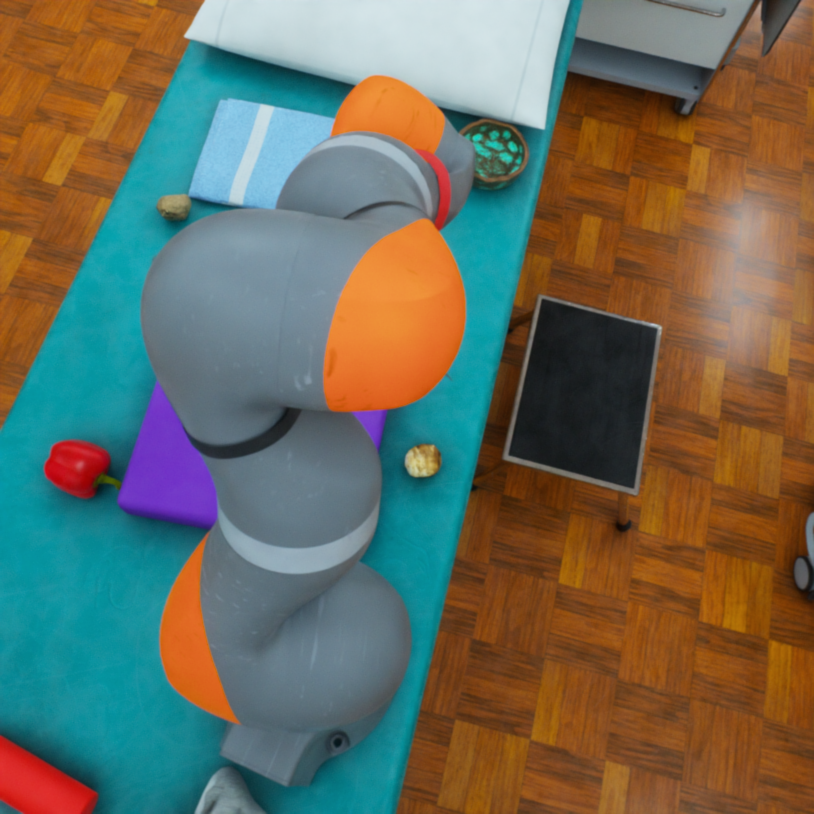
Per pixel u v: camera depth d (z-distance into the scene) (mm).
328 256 580
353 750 1172
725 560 1946
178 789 1134
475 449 1372
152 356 620
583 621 1863
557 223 2281
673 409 2088
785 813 1742
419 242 633
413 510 1315
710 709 1811
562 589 1888
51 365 1362
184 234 607
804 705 1831
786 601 1919
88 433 1320
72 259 2116
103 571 1239
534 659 1822
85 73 2351
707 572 1931
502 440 2018
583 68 2365
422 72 1557
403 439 1359
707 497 2004
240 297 569
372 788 1156
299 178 756
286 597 735
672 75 2380
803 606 1918
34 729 1149
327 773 1158
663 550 1943
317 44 1563
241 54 1608
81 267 1442
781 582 1936
